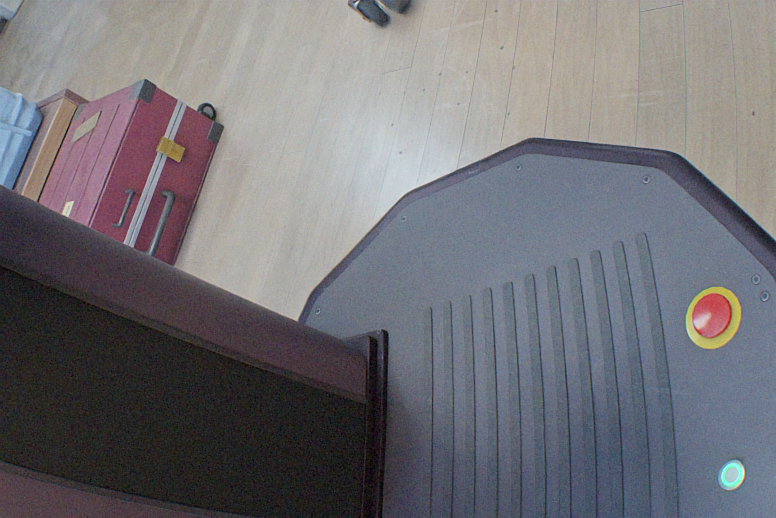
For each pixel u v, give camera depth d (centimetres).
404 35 124.0
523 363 51.3
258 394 51.9
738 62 67.1
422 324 61.7
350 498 54.4
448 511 49.8
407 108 114.9
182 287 51.0
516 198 59.2
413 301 63.8
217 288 54.5
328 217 118.9
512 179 60.5
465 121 102.9
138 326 46.8
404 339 62.5
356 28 137.3
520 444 47.9
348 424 57.6
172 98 153.9
